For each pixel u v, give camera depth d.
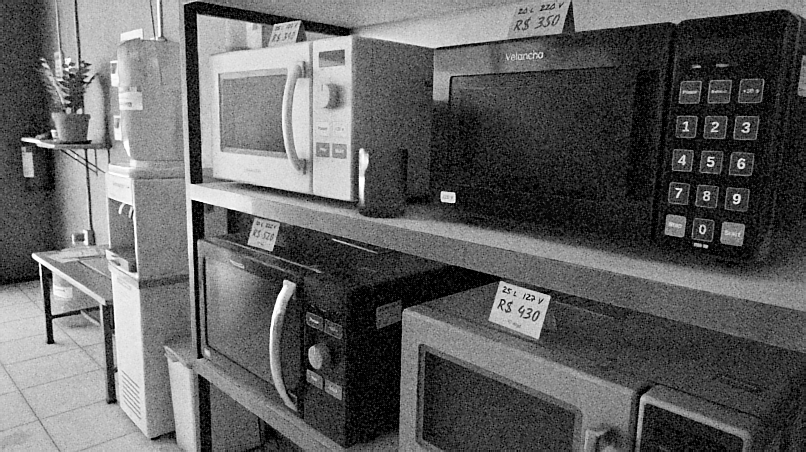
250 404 1.178
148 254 1.870
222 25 2.033
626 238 0.651
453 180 0.842
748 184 0.555
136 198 1.820
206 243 1.251
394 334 1.002
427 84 1.025
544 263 0.641
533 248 0.692
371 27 1.467
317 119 0.977
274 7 1.274
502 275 0.684
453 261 0.738
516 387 0.738
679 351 0.732
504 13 1.178
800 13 0.823
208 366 1.309
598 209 0.673
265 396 1.138
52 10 3.489
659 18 0.961
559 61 0.691
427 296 1.052
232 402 1.857
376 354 0.976
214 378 1.289
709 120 0.575
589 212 0.682
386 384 1.006
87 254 2.758
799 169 0.623
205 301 1.288
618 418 0.634
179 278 1.949
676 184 0.605
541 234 0.785
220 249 1.205
